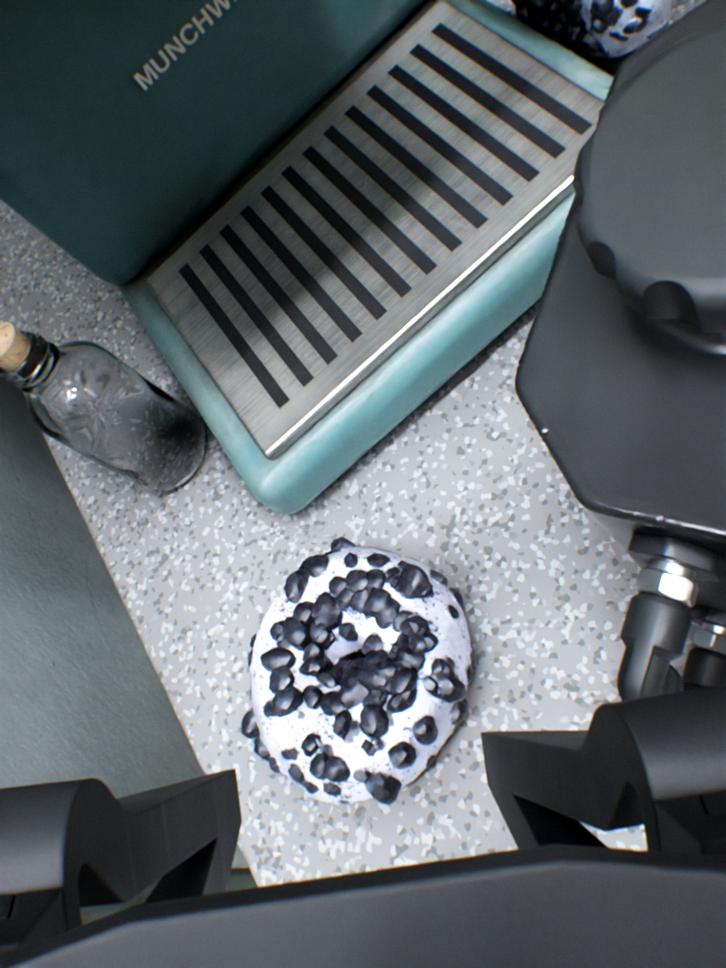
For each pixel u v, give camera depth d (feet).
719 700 0.327
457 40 1.109
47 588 1.276
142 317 1.228
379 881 0.180
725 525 0.503
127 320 1.402
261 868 0.964
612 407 0.557
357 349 1.000
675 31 0.618
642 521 0.529
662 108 0.509
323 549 1.078
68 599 1.304
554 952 0.177
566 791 0.396
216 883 0.473
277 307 1.081
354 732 0.864
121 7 0.973
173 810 0.421
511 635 0.934
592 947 0.177
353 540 1.064
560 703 0.886
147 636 1.151
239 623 1.094
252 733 0.944
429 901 0.177
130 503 1.252
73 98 1.014
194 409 1.263
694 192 0.483
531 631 0.926
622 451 0.545
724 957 0.178
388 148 1.094
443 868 0.182
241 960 0.176
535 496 0.979
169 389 1.301
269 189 1.165
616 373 0.563
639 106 0.517
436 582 0.928
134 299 1.246
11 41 0.939
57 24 0.951
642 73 0.523
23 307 1.540
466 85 1.073
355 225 1.072
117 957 0.176
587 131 0.967
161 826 0.402
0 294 1.586
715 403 0.527
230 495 1.175
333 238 1.081
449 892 0.177
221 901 0.181
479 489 1.013
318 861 0.938
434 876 0.179
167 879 0.461
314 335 1.035
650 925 0.178
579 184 0.527
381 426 1.034
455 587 0.982
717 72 0.499
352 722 0.870
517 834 0.490
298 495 1.042
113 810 0.351
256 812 0.991
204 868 0.465
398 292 1.002
